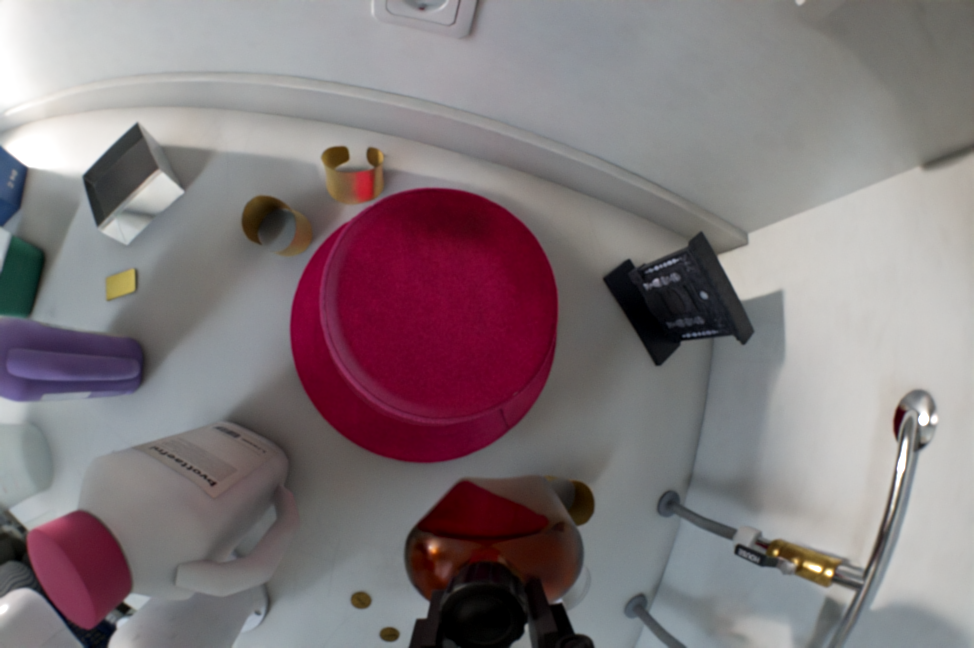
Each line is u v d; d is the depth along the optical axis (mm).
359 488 353
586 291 418
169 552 135
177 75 287
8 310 224
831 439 245
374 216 235
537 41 239
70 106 275
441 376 236
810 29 115
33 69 153
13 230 265
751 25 147
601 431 407
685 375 437
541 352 249
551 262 412
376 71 305
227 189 350
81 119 302
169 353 325
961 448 79
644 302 422
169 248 332
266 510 285
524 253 254
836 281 268
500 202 407
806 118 198
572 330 410
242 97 330
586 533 394
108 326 309
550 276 254
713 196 369
